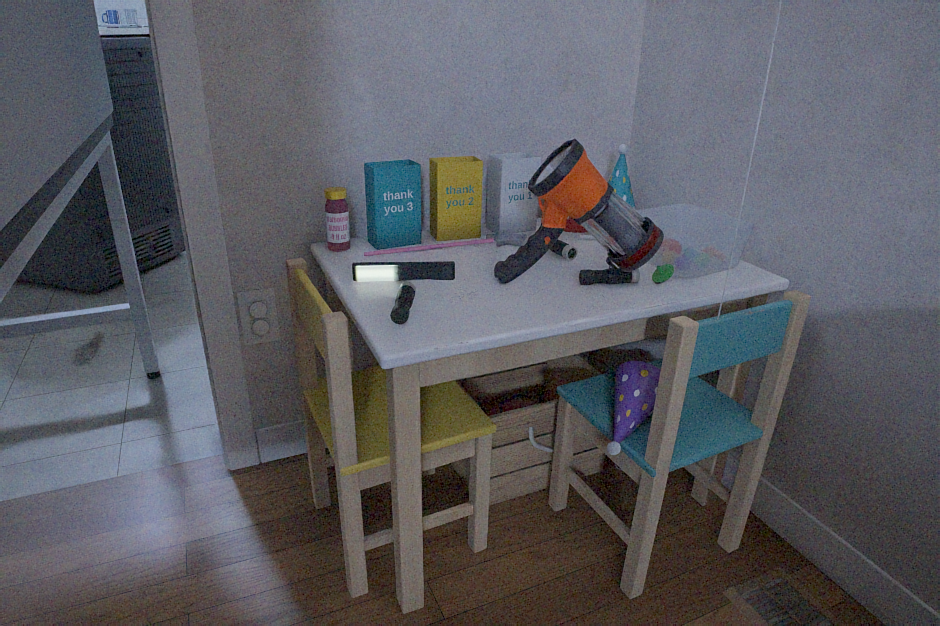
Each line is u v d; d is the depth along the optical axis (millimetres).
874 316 910
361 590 998
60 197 833
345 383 829
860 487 972
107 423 1427
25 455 1307
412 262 971
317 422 990
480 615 973
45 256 2112
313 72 1051
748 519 1177
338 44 1049
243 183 1077
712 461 1164
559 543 1118
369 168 1058
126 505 1179
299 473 1284
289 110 1060
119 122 2100
